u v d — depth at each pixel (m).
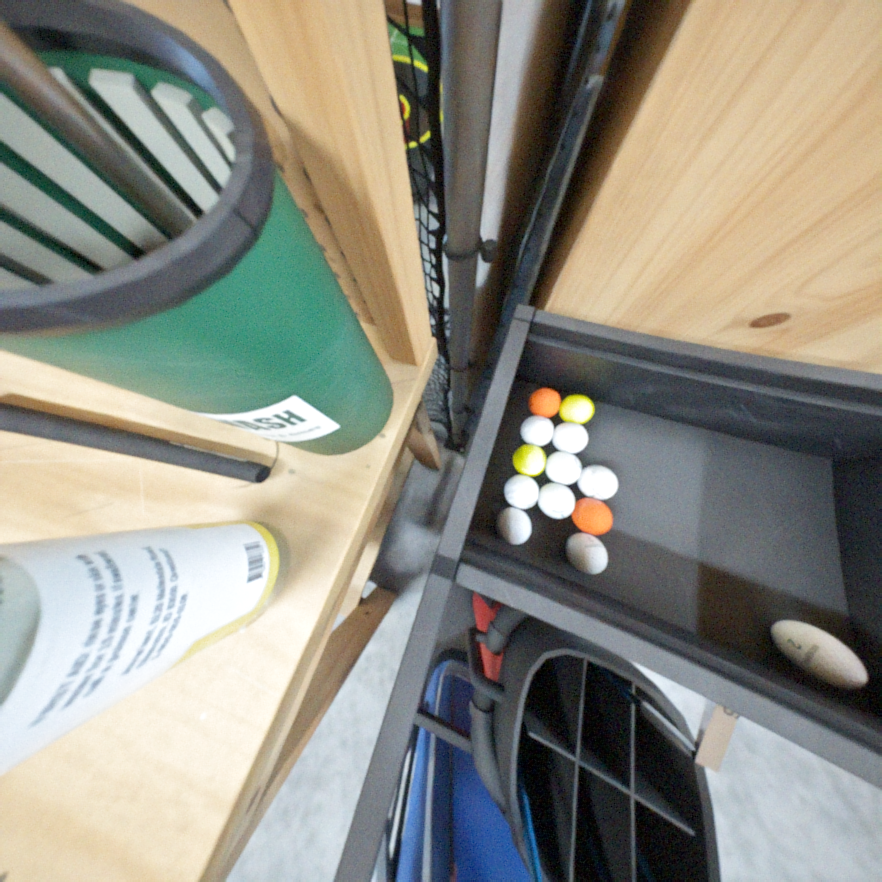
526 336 0.290
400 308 0.215
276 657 0.229
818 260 0.254
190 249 0.084
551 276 0.465
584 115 1.770
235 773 0.213
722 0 0.171
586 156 0.665
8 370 0.308
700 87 0.192
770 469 0.361
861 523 0.327
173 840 0.207
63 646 0.116
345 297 0.175
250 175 0.093
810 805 0.893
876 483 0.327
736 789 0.896
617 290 0.319
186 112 0.122
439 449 1.194
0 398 0.300
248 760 0.214
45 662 0.113
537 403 0.355
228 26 0.138
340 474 0.270
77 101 0.082
